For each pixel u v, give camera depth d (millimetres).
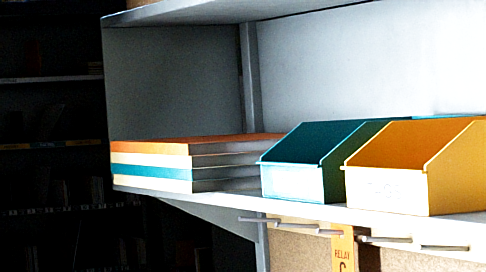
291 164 1342
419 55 1533
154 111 1942
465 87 1447
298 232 1844
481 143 1129
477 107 1428
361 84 1672
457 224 1057
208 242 3979
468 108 1445
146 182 1680
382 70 1619
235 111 1994
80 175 4219
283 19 1871
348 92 1707
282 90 1895
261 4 1596
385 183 1173
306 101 1825
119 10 3964
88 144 4166
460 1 1440
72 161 4378
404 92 1573
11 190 4295
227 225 1960
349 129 1469
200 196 1590
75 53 4378
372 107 1651
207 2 1523
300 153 1445
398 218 1147
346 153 1302
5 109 4284
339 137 1464
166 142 1623
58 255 4241
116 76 1918
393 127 1262
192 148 1543
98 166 4415
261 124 1966
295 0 1555
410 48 1551
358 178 1221
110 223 4433
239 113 1997
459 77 1457
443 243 1484
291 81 1864
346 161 1242
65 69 4365
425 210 1112
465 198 1123
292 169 1353
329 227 1751
